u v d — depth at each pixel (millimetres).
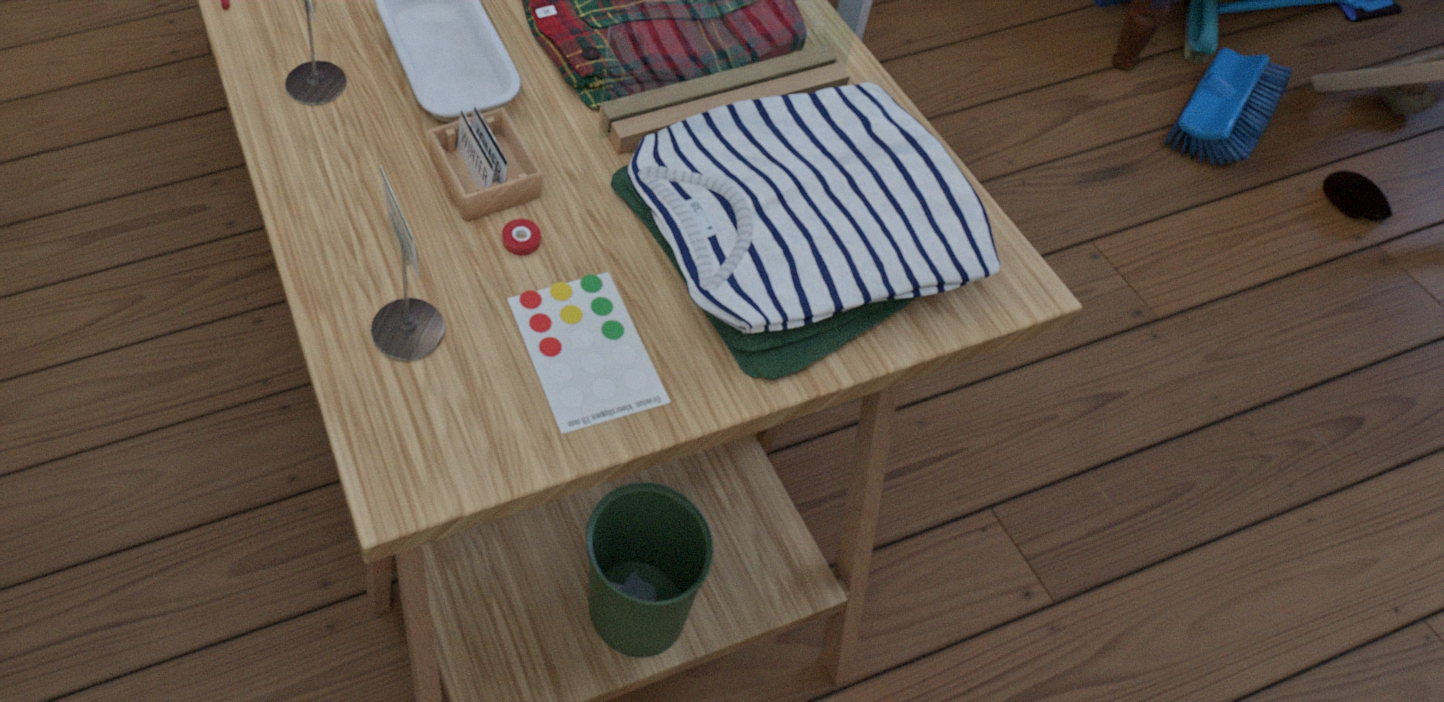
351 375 1049
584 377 1047
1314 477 1795
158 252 2077
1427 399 1883
